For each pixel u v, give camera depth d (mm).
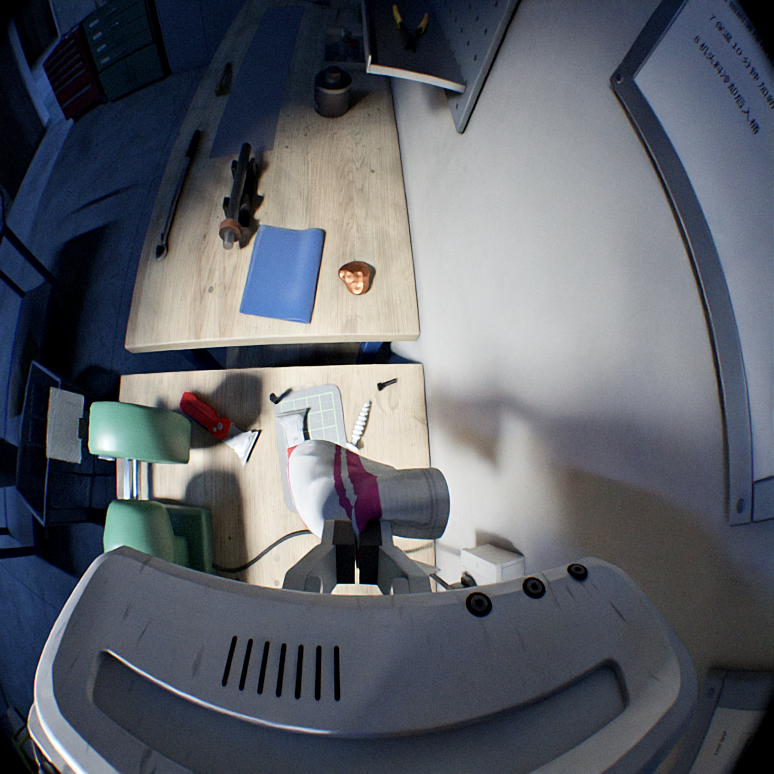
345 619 70
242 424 527
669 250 113
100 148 1439
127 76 1406
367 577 115
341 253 632
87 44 839
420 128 562
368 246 647
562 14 142
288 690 50
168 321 532
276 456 528
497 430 344
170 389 509
